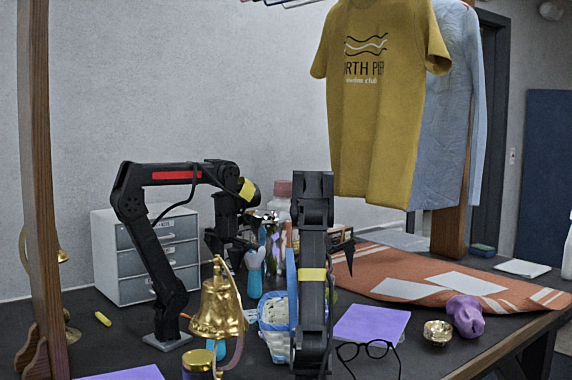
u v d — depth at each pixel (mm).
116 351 1160
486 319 1365
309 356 944
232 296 830
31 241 989
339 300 1517
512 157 3341
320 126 2172
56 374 985
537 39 3424
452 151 1646
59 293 974
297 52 2039
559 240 3260
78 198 1551
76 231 1559
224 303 818
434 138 1681
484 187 3325
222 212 1247
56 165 1493
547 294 1533
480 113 1536
